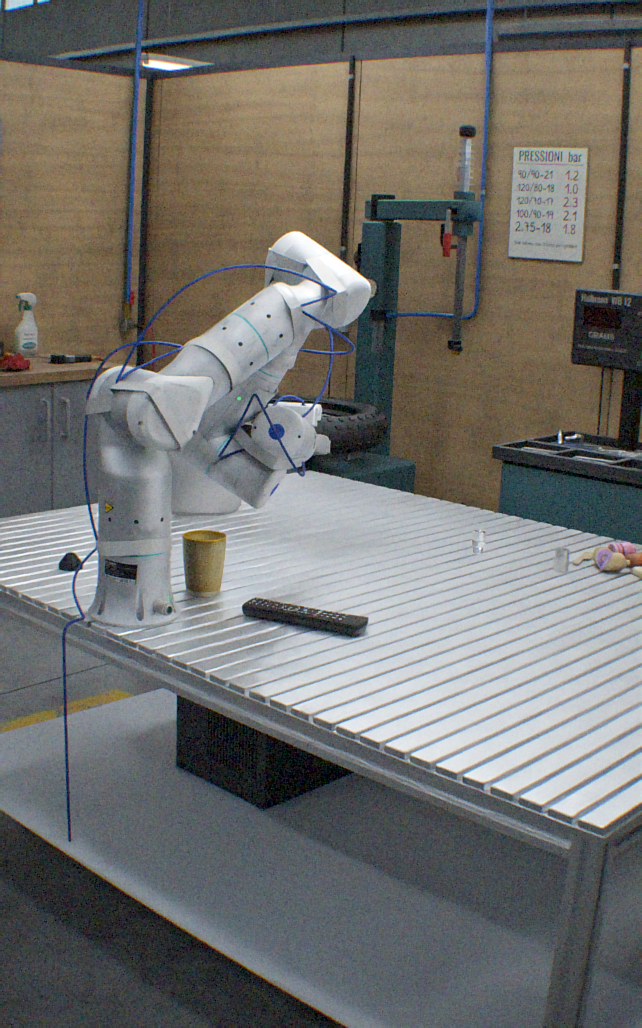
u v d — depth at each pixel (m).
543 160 4.110
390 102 4.508
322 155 4.761
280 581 2.297
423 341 4.565
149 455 1.976
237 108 5.028
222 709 1.798
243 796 2.514
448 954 1.957
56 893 2.497
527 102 4.122
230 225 5.143
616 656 1.940
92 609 2.023
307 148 4.807
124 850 2.265
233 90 5.030
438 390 4.551
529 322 4.251
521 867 2.266
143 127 5.358
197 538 2.212
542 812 1.402
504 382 4.354
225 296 5.216
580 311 3.595
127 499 1.953
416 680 1.802
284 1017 2.110
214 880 2.175
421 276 4.530
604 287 4.036
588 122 3.979
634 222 3.926
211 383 1.920
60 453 4.498
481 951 1.968
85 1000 2.117
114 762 2.663
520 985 1.865
